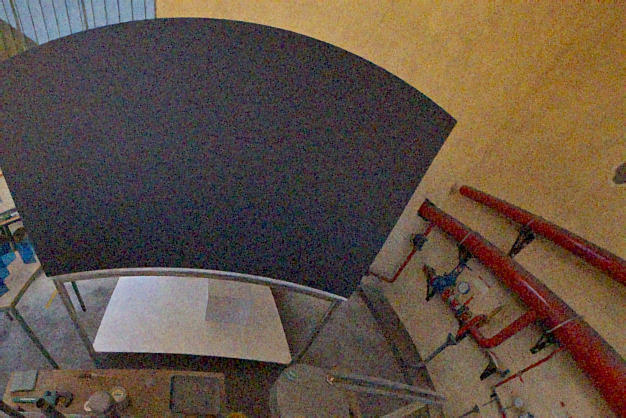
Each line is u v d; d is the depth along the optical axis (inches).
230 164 15.20
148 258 29.61
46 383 37.17
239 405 60.13
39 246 25.38
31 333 46.14
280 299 80.42
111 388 36.68
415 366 68.01
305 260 26.28
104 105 7.92
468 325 35.37
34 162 12.52
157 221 23.67
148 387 36.78
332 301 32.83
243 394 61.53
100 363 61.00
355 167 10.51
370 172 10.14
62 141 11.00
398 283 80.07
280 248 25.46
